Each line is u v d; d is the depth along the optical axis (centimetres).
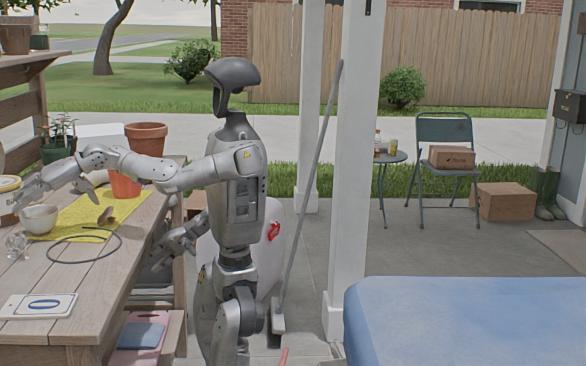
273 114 810.5
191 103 887.0
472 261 309.3
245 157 109.9
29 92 169.4
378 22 187.5
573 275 293.2
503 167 525.8
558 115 378.8
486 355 55.8
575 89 377.9
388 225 362.3
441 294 68.9
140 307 204.2
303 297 261.8
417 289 70.8
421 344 58.5
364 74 192.8
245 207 121.5
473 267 301.4
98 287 94.2
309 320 241.5
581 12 363.3
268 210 253.7
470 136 372.0
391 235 344.7
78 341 79.8
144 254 127.2
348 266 216.4
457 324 61.8
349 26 187.3
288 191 417.5
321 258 306.7
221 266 132.1
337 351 219.0
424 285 72.7
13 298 87.5
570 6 378.2
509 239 344.0
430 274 291.1
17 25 138.2
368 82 193.8
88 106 830.6
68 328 81.0
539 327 61.3
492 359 55.1
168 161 110.2
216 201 121.7
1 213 117.3
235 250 131.9
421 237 343.1
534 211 391.0
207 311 144.7
